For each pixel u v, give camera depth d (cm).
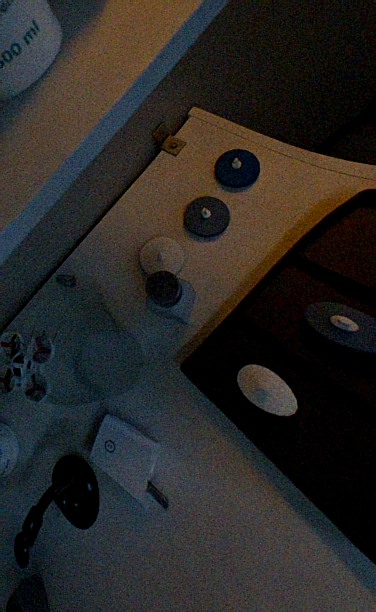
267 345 40.2
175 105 57.6
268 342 40.3
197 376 42.4
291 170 47.1
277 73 73.4
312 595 35.8
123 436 41.3
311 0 64.5
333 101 100.3
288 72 76.0
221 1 18.6
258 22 59.4
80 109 19.0
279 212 45.7
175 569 38.6
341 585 35.4
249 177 48.5
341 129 117.0
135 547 40.1
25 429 50.8
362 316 36.3
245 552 37.1
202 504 38.6
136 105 18.9
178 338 45.8
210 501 38.4
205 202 50.3
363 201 42.1
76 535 42.7
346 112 111.0
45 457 47.5
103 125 18.2
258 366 37.7
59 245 59.2
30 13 19.2
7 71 20.5
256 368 37.7
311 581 35.8
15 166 19.7
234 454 38.5
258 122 80.4
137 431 41.5
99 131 18.3
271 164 48.8
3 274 54.6
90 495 42.3
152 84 18.8
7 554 45.7
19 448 49.9
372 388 36.8
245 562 37.0
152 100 53.5
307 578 35.9
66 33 22.5
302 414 37.4
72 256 59.4
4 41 19.1
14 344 57.3
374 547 35.0
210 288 46.4
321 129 109.3
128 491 39.2
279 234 44.6
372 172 43.4
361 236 40.9
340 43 80.6
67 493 41.6
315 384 37.8
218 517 38.0
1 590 45.2
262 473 37.5
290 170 47.2
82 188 54.8
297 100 87.1
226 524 37.7
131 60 18.6
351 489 35.7
